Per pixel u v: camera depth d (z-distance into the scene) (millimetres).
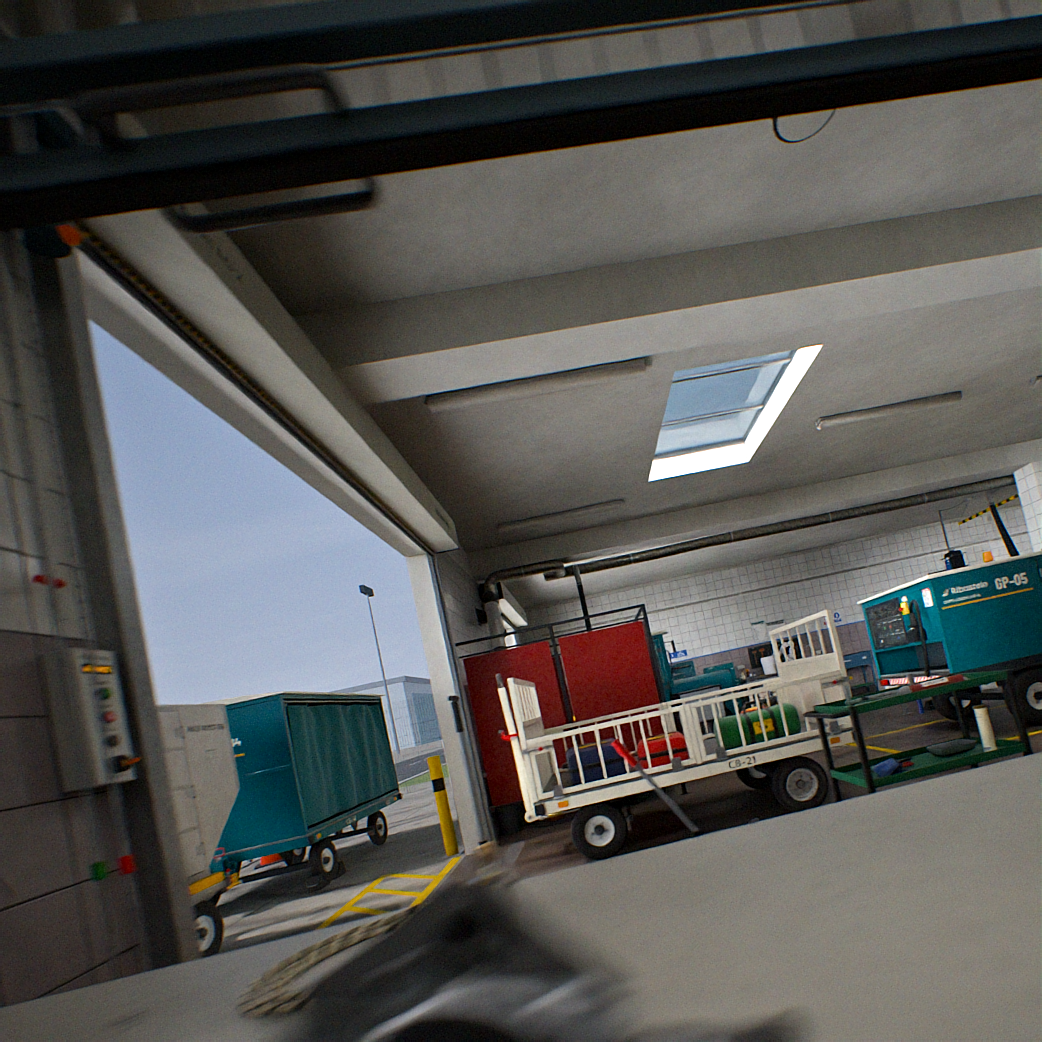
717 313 3268
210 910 3847
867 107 2563
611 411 4775
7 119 1367
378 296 3014
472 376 3344
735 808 4787
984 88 2598
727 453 6650
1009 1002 313
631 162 2574
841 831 665
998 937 378
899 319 4355
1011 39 528
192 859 3466
